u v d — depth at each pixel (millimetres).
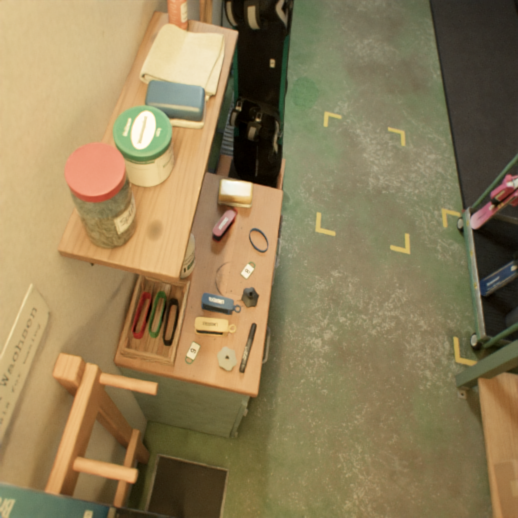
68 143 649
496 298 2204
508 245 2373
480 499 1886
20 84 500
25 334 605
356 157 2718
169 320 1181
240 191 1361
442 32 3464
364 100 2972
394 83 3099
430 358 2159
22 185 540
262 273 1286
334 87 2992
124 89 840
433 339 2210
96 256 670
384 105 2976
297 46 3142
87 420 761
